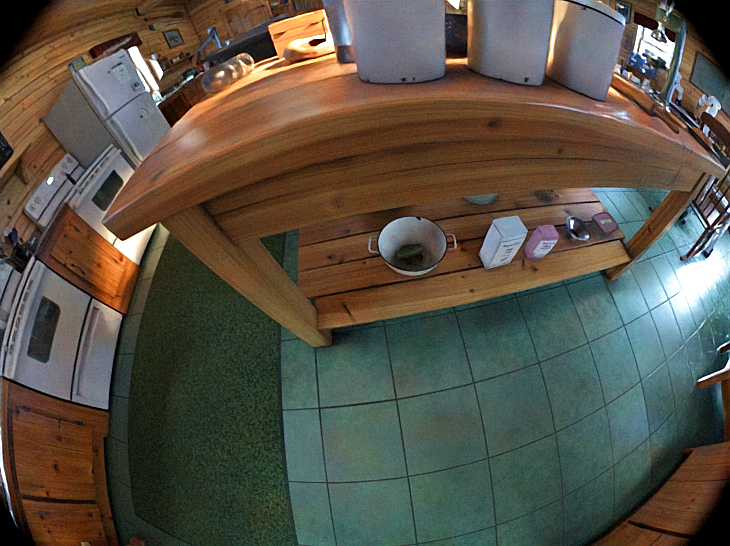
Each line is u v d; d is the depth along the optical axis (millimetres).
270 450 816
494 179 339
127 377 1079
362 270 912
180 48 2287
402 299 828
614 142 191
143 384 1035
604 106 172
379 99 190
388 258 862
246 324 1121
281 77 337
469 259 859
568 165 303
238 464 791
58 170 874
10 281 476
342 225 1040
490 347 889
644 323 720
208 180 225
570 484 520
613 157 268
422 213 1002
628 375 646
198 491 721
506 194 990
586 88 176
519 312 931
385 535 593
